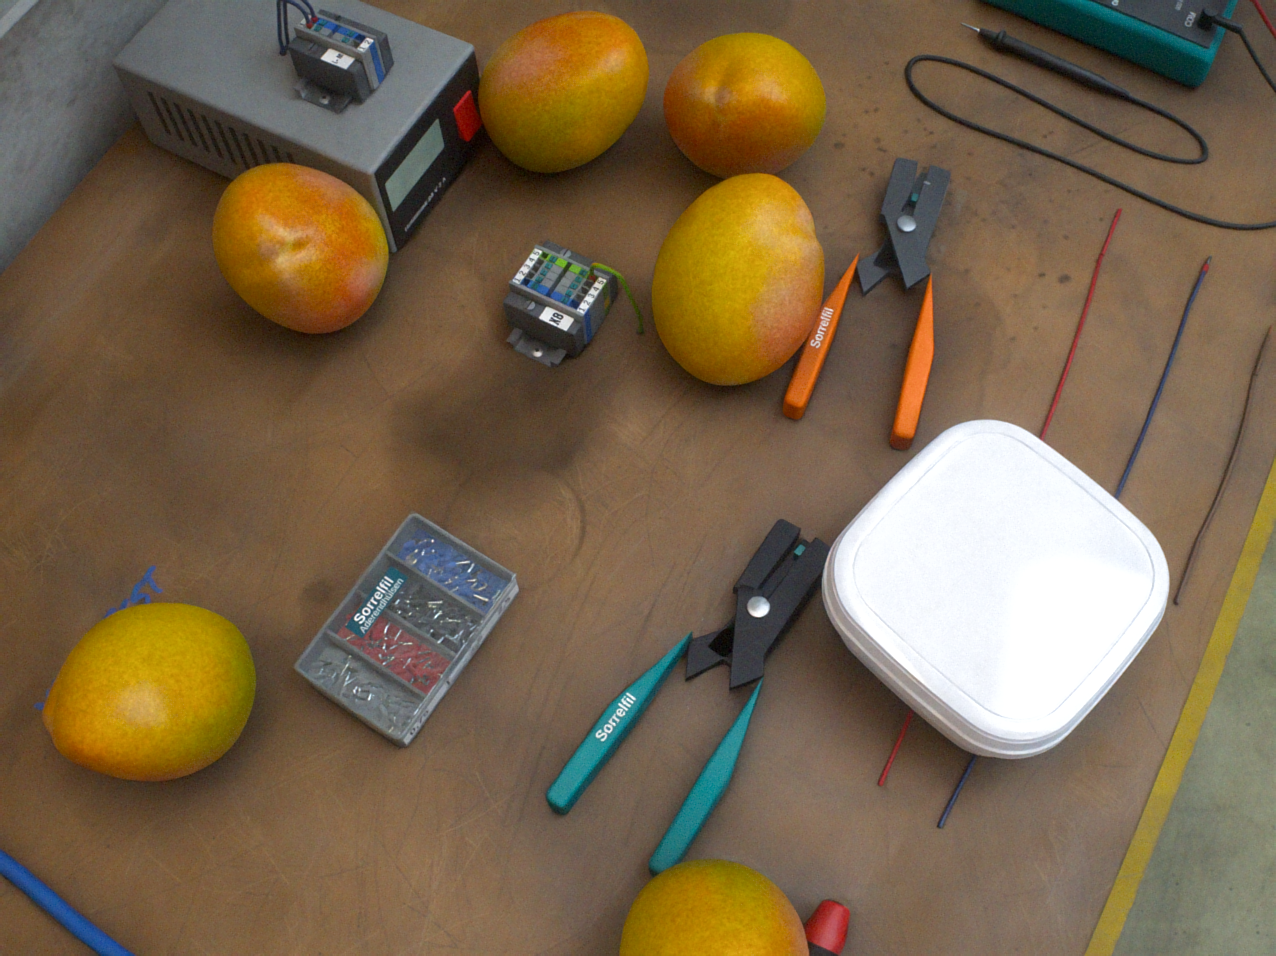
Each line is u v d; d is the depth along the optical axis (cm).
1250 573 167.5
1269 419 75.8
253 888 65.2
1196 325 78.6
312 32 73.6
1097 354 77.8
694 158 79.2
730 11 89.9
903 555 64.9
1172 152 84.4
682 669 69.9
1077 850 65.4
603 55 75.1
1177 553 72.2
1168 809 154.7
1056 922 63.9
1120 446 75.1
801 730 68.4
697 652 69.6
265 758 68.1
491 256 81.3
